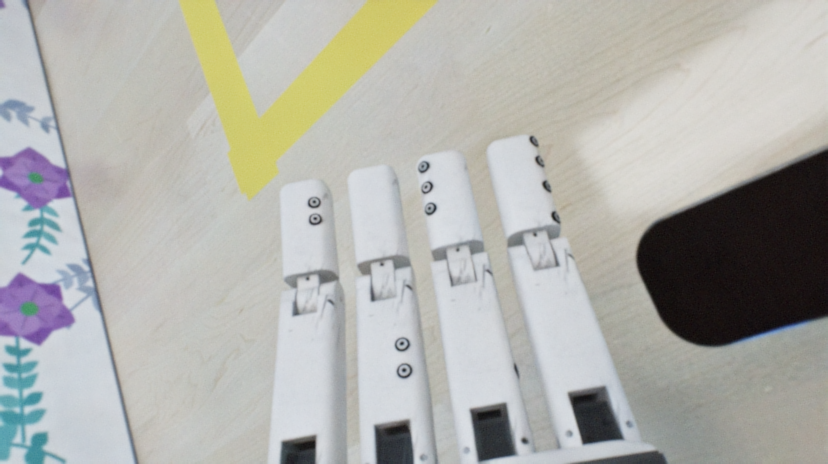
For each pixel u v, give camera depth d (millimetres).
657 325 230
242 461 390
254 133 393
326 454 110
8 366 441
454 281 134
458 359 117
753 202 62
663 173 231
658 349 230
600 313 244
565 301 121
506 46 276
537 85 266
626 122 240
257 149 391
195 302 431
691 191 224
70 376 469
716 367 217
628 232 238
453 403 112
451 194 142
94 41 548
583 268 249
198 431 423
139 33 496
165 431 450
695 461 220
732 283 63
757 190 62
